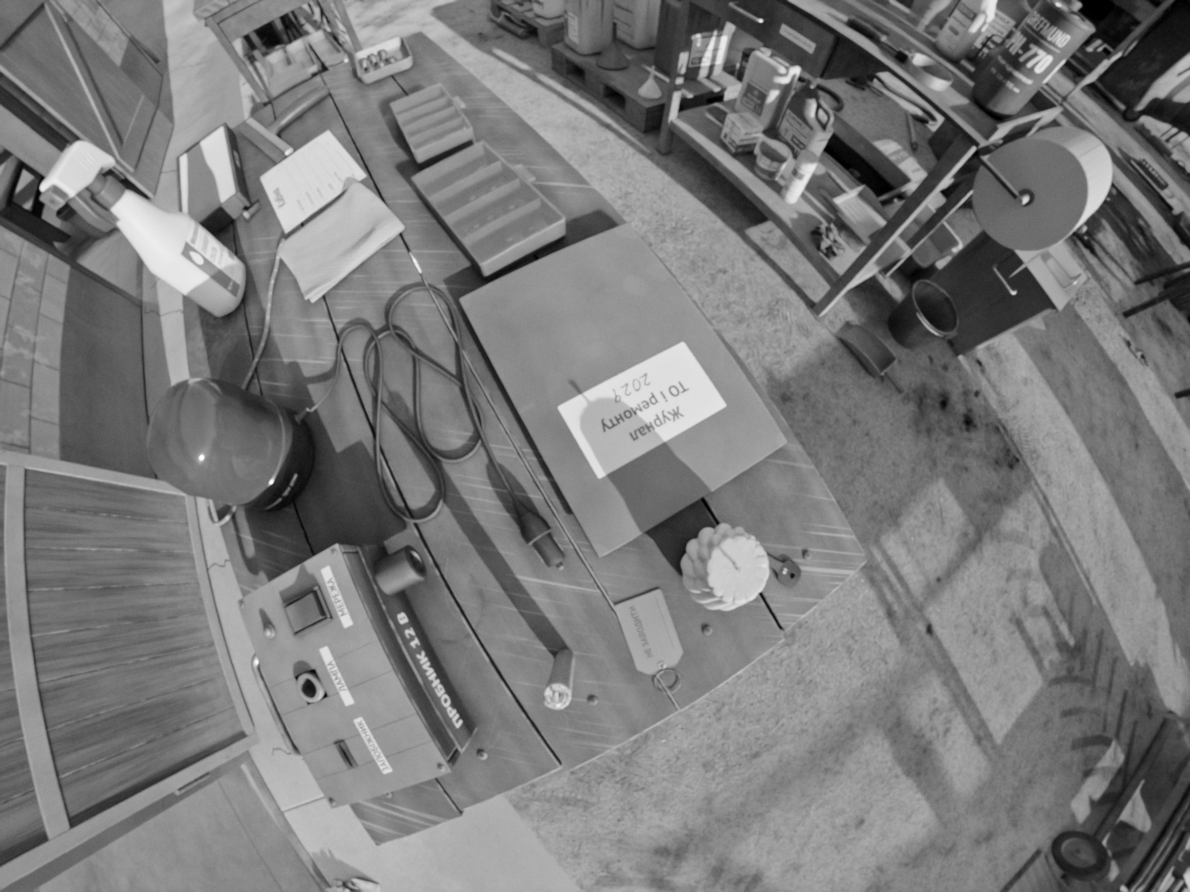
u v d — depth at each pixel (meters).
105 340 1.111
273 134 0.513
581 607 0.354
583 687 0.338
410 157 0.486
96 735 0.516
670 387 0.381
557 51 1.498
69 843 0.363
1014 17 0.453
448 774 0.317
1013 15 0.452
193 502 1.133
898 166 1.318
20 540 0.510
